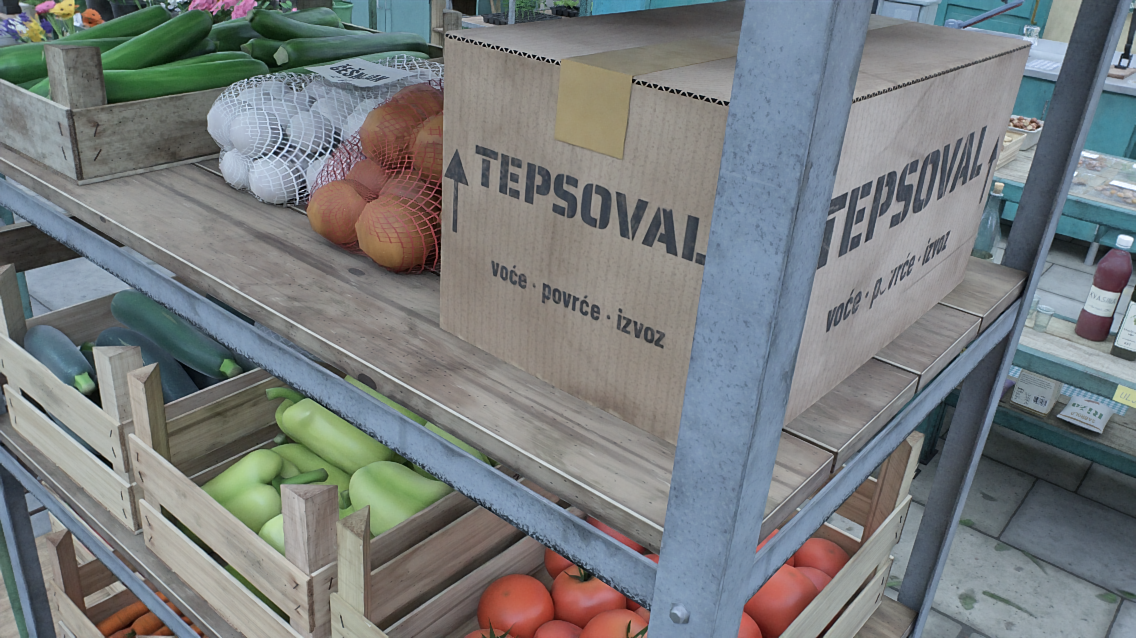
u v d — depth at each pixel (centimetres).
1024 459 298.3
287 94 89.7
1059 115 77.8
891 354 66.0
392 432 58.5
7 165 88.6
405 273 71.8
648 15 67.6
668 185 48.4
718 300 39.1
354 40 110.1
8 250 114.7
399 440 58.3
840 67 34.4
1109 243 449.8
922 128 57.3
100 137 83.9
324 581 79.1
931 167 61.1
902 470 90.4
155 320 114.2
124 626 139.9
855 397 60.1
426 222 70.4
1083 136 75.9
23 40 525.3
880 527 89.1
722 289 38.8
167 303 73.7
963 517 268.3
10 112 88.2
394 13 713.1
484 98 55.1
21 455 114.0
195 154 91.8
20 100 86.0
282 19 108.7
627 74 48.0
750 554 45.8
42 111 83.7
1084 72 75.7
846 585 85.5
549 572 97.4
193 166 91.1
